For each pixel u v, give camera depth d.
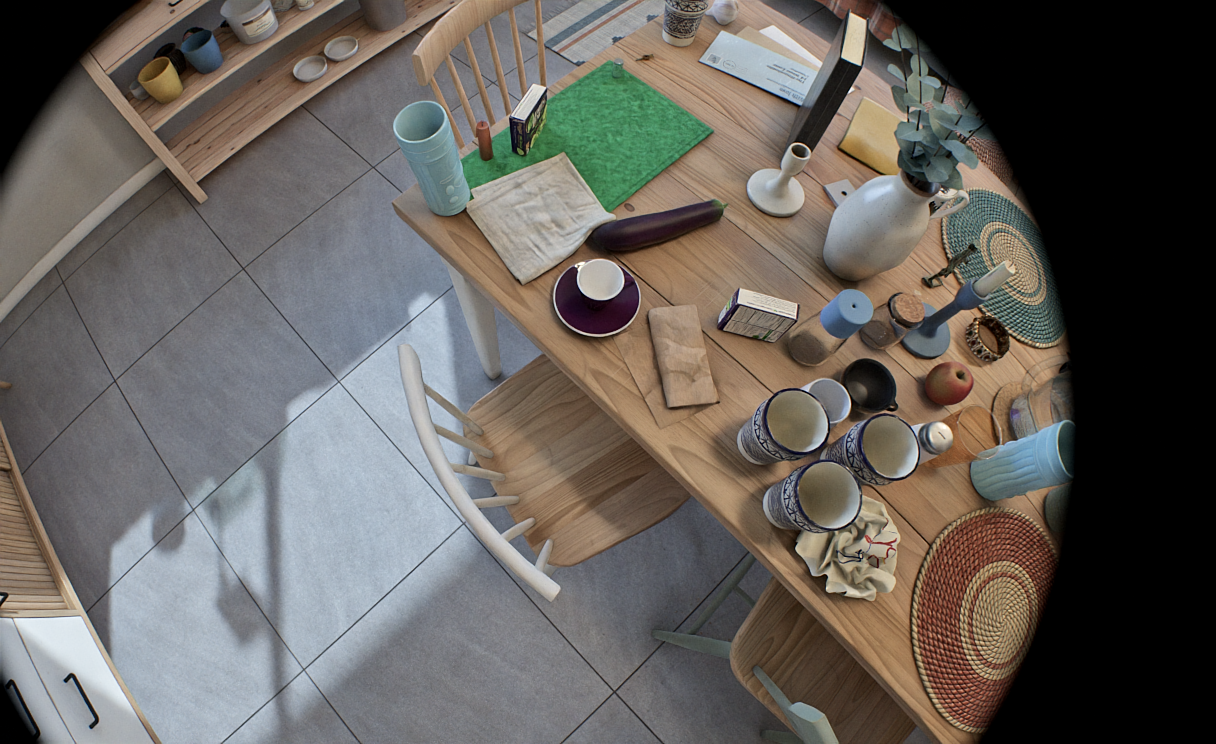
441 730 1.245
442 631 1.313
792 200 0.735
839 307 0.559
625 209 0.759
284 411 1.514
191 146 1.731
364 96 1.861
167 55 1.403
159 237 1.743
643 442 0.668
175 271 1.692
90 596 1.391
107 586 1.397
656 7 1.914
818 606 0.588
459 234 0.765
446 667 1.288
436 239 0.765
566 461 0.962
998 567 0.573
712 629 1.271
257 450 1.485
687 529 1.345
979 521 0.593
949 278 0.697
